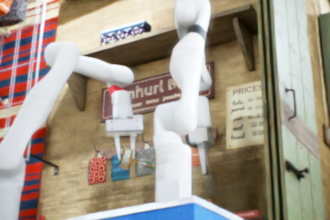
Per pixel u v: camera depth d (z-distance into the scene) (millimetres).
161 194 1649
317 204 2145
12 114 3212
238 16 2572
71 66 2233
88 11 3255
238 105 2610
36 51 3301
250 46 2645
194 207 1446
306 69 2366
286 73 2132
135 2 3122
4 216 1988
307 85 2333
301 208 1988
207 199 2126
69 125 3031
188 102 1751
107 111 2919
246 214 2223
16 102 3231
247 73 2657
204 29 1952
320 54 2749
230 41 2746
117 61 2916
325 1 3016
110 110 2912
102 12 3210
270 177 1937
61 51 2209
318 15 2851
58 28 3311
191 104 1758
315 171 2202
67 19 3304
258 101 2572
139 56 2873
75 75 2996
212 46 2799
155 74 2888
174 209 1476
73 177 2901
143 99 2843
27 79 3256
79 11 3285
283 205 1877
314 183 2163
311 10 2748
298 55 2309
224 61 2737
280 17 2202
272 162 1948
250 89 2611
